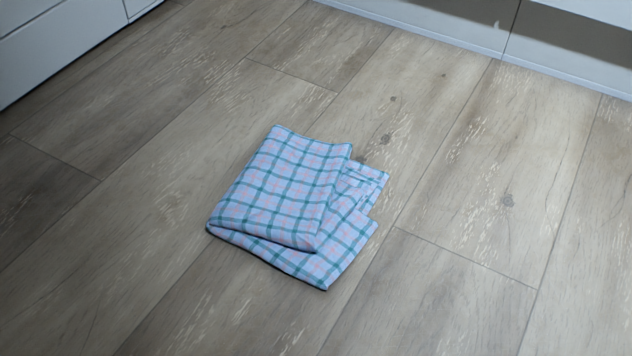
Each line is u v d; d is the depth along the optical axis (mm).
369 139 816
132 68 915
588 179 772
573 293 646
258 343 593
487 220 717
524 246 690
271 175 733
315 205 696
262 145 774
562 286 653
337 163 754
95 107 846
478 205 734
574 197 748
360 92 890
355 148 802
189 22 1013
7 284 633
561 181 768
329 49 969
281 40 983
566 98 893
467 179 765
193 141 802
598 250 689
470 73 931
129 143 795
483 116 857
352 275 654
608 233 708
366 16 1040
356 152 796
